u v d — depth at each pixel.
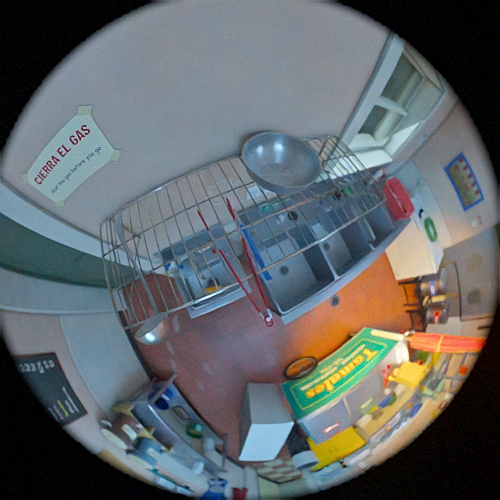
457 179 0.549
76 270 0.813
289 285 1.179
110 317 1.339
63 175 0.162
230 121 0.303
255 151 0.377
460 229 0.703
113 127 0.173
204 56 0.131
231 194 0.612
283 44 0.128
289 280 1.189
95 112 0.121
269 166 0.398
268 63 0.174
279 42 0.123
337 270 1.153
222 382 1.444
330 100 0.302
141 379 1.174
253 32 0.097
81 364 0.578
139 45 0.058
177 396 1.173
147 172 0.325
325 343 1.591
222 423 1.222
